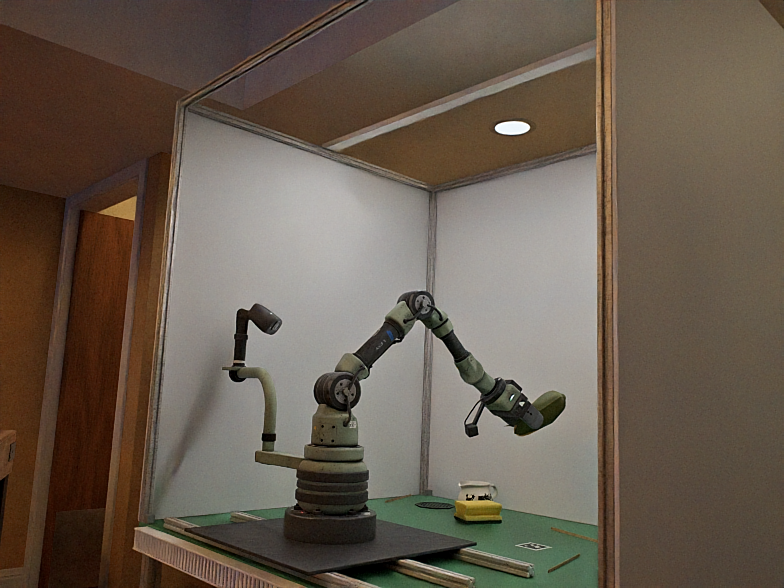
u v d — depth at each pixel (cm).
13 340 360.1
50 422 362.8
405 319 143.5
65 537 358.8
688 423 85.6
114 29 222.0
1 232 360.3
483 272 209.5
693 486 85.2
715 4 103.5
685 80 93.5
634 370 77.3
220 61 248.3
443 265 222.1
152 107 254.0
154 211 298.4
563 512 179.1
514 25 188.5
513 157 290.5
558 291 189.2
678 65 92.3
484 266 209.5
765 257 109.6
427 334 221.0
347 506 128.8
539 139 269.4
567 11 180.7
